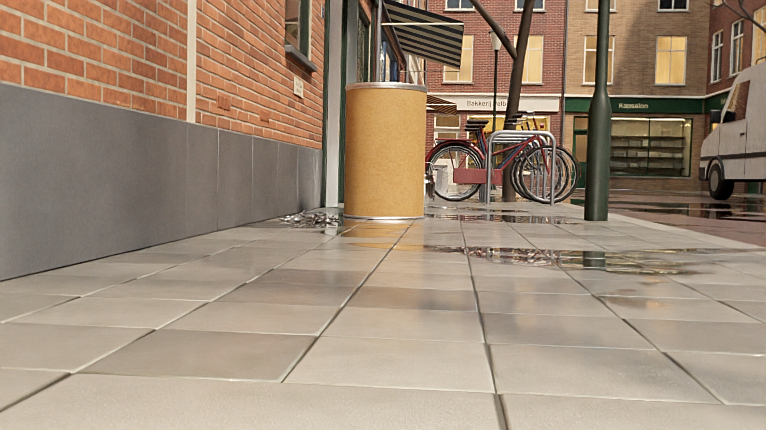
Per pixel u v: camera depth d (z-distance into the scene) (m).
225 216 3.686
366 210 4.889
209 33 3.385
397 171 4.863
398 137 4.851
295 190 5.335
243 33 3.935
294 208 5.318
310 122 5.862
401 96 4.841
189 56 3.136
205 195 3.376
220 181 3.589
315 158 6.086
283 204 4.965
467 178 8.657
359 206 4.916
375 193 4.864
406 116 4.865
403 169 4.878
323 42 6.361
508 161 8.639
